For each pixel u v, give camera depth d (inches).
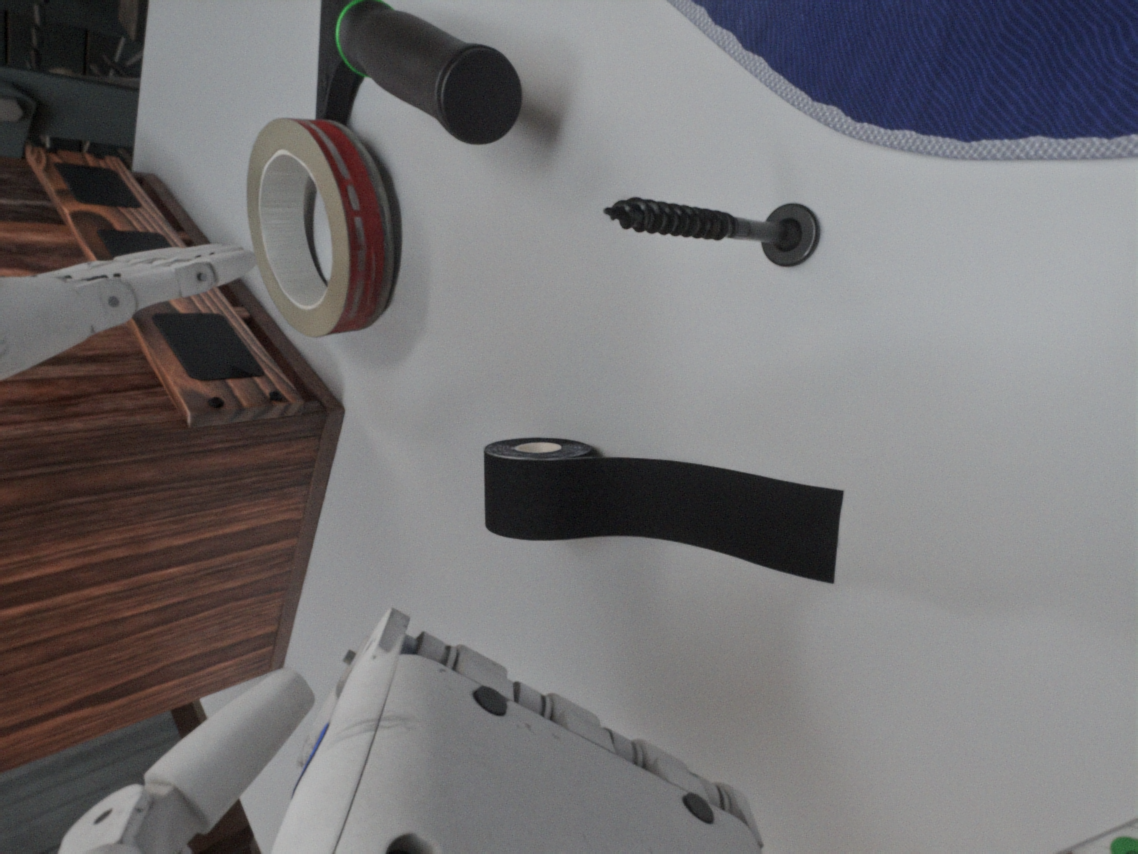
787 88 8.23
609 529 10.47
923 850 8.40
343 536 17.54
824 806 9.24
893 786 8.55
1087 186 6.48
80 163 20.99
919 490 7.88
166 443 14.03
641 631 11.06
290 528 17.83
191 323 16.40
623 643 11.37
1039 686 7.31
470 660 4.74
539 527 10.26
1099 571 6.82
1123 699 6.83
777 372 8.87
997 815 7.77
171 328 15.96
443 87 9.20
